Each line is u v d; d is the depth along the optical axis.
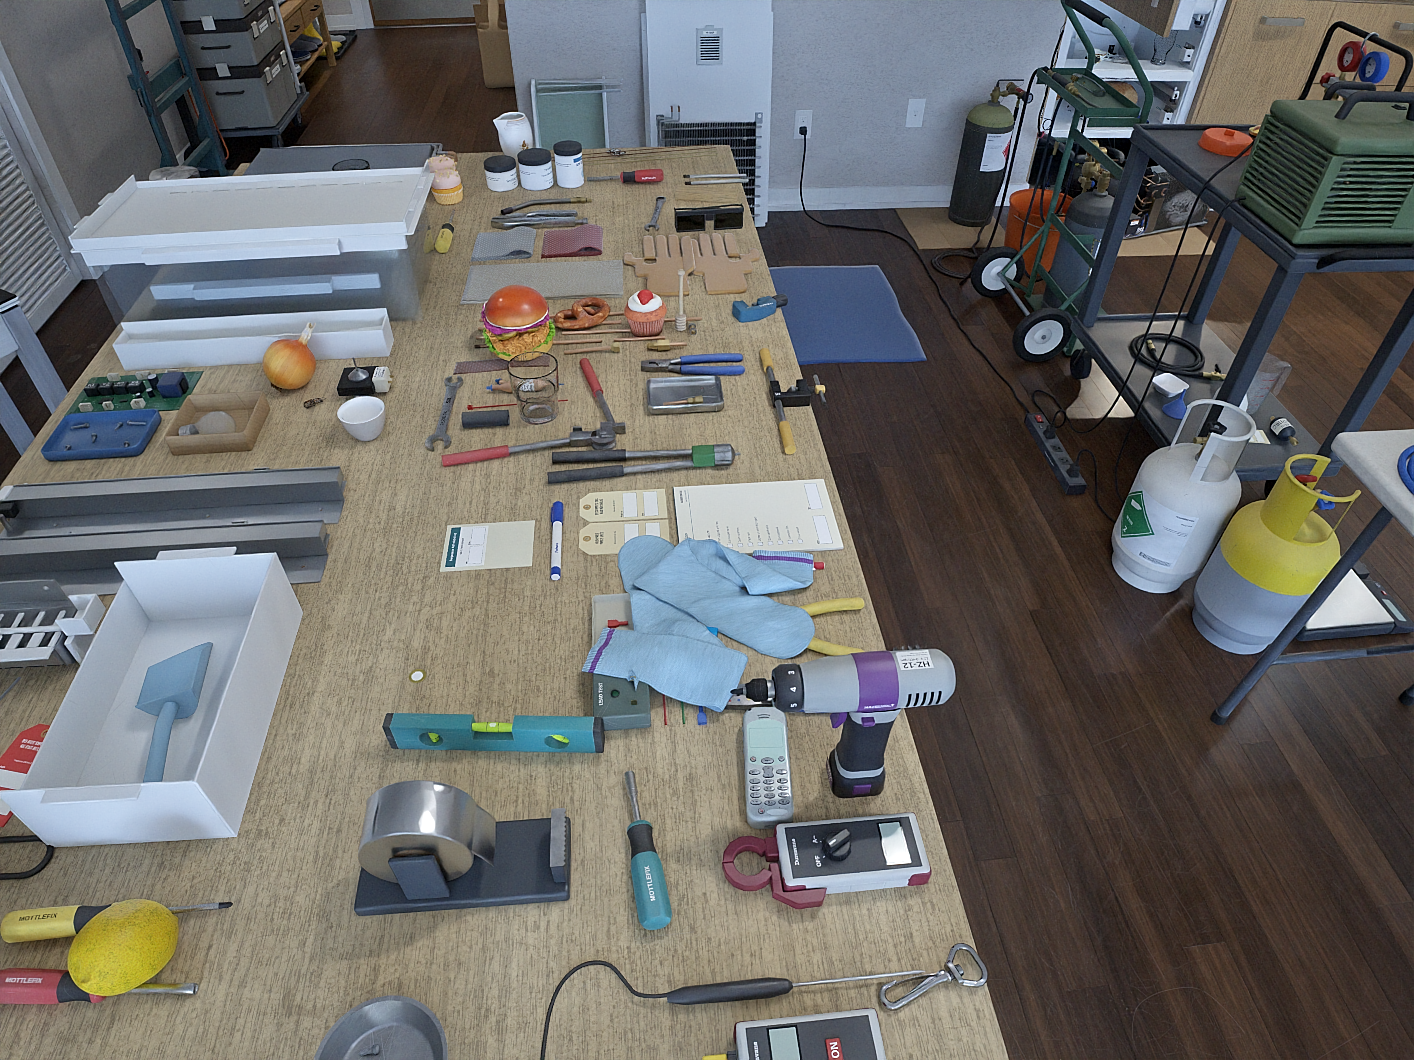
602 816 0.891
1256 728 1.913
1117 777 1.825
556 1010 0.756
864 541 2.334
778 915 0.819
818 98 3.540
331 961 0.782
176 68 3.708
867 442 2.642
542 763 0.934
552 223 1.864
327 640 1.052
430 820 0.756
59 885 0.825
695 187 1.986
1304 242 1.843
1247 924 1.598
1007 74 3.537
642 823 0.861
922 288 3.338
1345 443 1.466
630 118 3.525
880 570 2.257
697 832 0.879
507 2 3.193
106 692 0.964
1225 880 1.661
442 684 1.007
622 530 1.194
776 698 0.789
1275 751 1.870
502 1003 0.759
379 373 1.404
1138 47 4.031
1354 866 1.678
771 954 0.793
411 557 1.155
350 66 5.362
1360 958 1.548
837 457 2.589
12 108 2.910
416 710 0.981
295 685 1.003
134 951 0.718
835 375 2.900
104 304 3.218
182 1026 0.738
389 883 0.820
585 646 1.050
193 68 3.762
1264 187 1.917
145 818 0.829
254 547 1.131
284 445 1.324
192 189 1.610
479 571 1.138
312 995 0.760
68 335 3.059
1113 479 2.530
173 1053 0.722
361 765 0.929
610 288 1.669
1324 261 1.813
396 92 4.986
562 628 1.070
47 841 0.843
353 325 1.511
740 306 1.588
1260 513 1.911
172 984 0.752
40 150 3.030
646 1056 0.730
